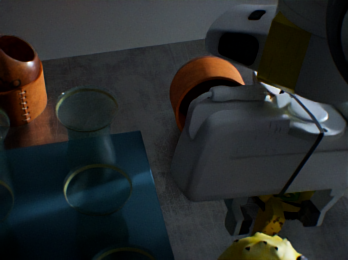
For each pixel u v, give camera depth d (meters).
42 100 0.960
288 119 0.658
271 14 0.667
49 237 0.840
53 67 1.020
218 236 0.846
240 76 0.925
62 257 0.823
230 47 0.652
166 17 1.095
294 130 0.660
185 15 1.099
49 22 1.062
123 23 1.087
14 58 0.973
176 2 1.081
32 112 0.951
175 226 0.855
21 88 0.920
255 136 0.653
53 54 1.098
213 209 0.870
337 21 0.502
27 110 0.943
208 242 0.841
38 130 0.947
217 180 0.663
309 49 0.616
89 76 1.009
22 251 0.828
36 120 0.958
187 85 0.883
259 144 0.663
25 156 0.915
